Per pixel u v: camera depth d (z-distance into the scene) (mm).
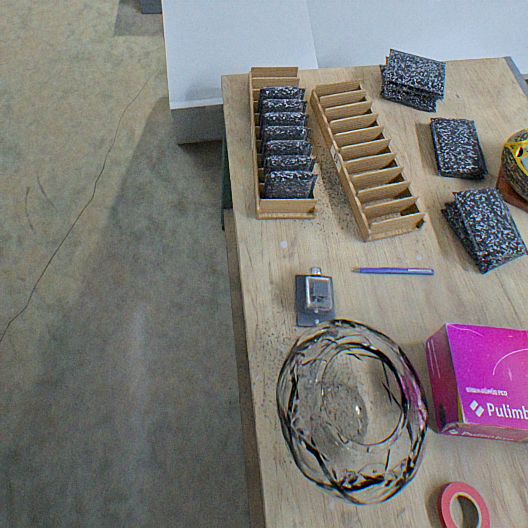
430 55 1369
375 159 1014
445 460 752
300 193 940
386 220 921
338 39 1366
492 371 733
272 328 863
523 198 1002
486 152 1093
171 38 1335
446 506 704
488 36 1399
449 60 1262
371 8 1403
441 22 1404
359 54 1356
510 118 1151
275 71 1162
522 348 752
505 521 709
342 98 1118
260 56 1335
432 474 741
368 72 1232
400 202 953
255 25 1363
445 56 1371
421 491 729
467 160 1034
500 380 726
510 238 910
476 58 1375
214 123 1622
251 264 931
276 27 1365
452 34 1394
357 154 1051
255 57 1334
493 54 1383
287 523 704
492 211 943
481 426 721
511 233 916
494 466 748
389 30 1385
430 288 909
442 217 996
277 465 745
